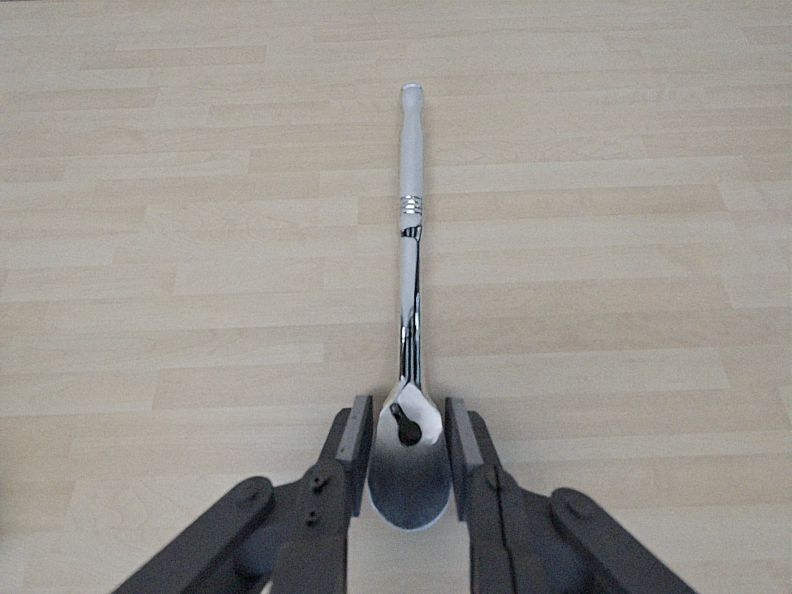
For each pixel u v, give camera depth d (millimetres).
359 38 201
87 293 147
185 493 120
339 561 54
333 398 130
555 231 155
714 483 119
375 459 102
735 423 126
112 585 111
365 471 102
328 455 90
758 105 179
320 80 190
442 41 199
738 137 172
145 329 141
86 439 126
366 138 175
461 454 85
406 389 109
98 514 118
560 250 151
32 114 183
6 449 126
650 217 157
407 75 190
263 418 128
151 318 143
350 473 84
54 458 124
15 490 121
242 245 154
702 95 182
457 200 161
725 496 118
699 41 197
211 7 213
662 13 206
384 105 182
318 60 195
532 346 137
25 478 122
